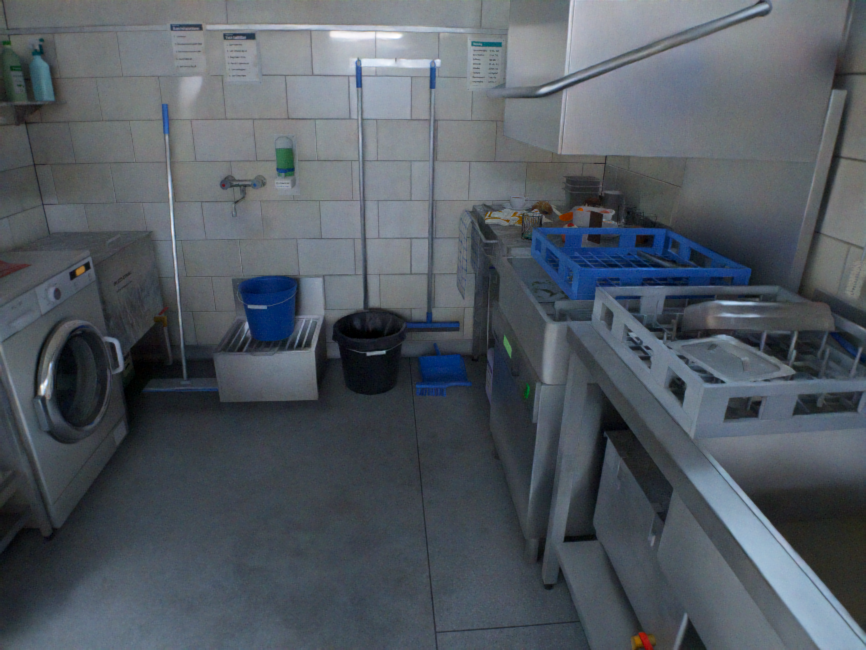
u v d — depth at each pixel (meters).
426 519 1.934
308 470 2.176
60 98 2.480
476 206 2.798
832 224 1.351
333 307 2.999
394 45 2.533
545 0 1.303
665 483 1.286
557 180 2.841
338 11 2.457
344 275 2.936
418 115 2.661
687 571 0.906
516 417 1.772
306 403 2.653
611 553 1.460
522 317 1.673
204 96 2.541
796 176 1.376
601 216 2.077
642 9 1.143
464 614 1.568
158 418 2.495
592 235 2.139
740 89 1.223
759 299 1.374
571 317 1.655
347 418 2.537
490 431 2.458
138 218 2.726
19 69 2.277
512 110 1.683
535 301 1.562
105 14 2.368
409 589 1.649
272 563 1.729
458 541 1.838
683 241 1.808
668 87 1.210
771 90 1.230
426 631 1.514
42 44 2.386
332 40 2.501
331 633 1.500
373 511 1.967
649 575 1.237
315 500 2.013
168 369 2.946
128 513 1.913
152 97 2.520
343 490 2.070
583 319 1.645
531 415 1.524
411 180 2.779
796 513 1.038
